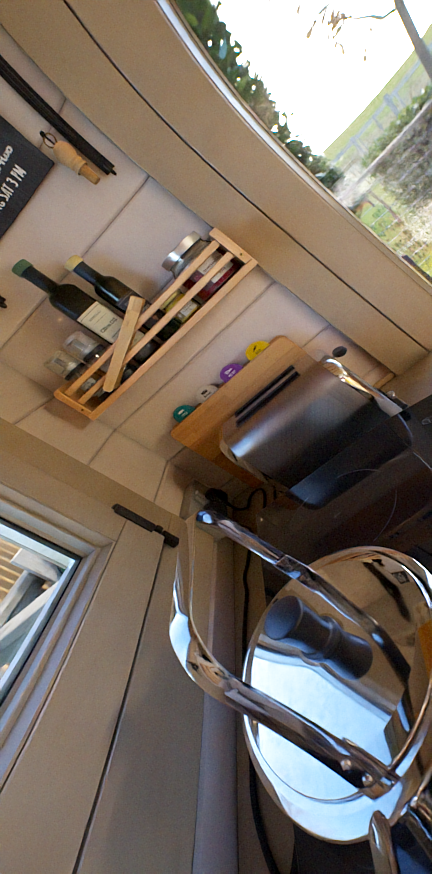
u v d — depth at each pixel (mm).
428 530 462
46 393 938
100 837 400
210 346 919
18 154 777
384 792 237
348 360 933
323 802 255
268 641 351
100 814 406
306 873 356
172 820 436
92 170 791
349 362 935
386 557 330
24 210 817
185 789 456
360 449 679
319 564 378
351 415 752
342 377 725
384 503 543
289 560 381
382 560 329
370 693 262
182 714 503
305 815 259
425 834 237
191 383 953
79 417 942
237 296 877
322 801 254
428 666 252
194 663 217
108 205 811
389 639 276
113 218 823
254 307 886
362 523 545
